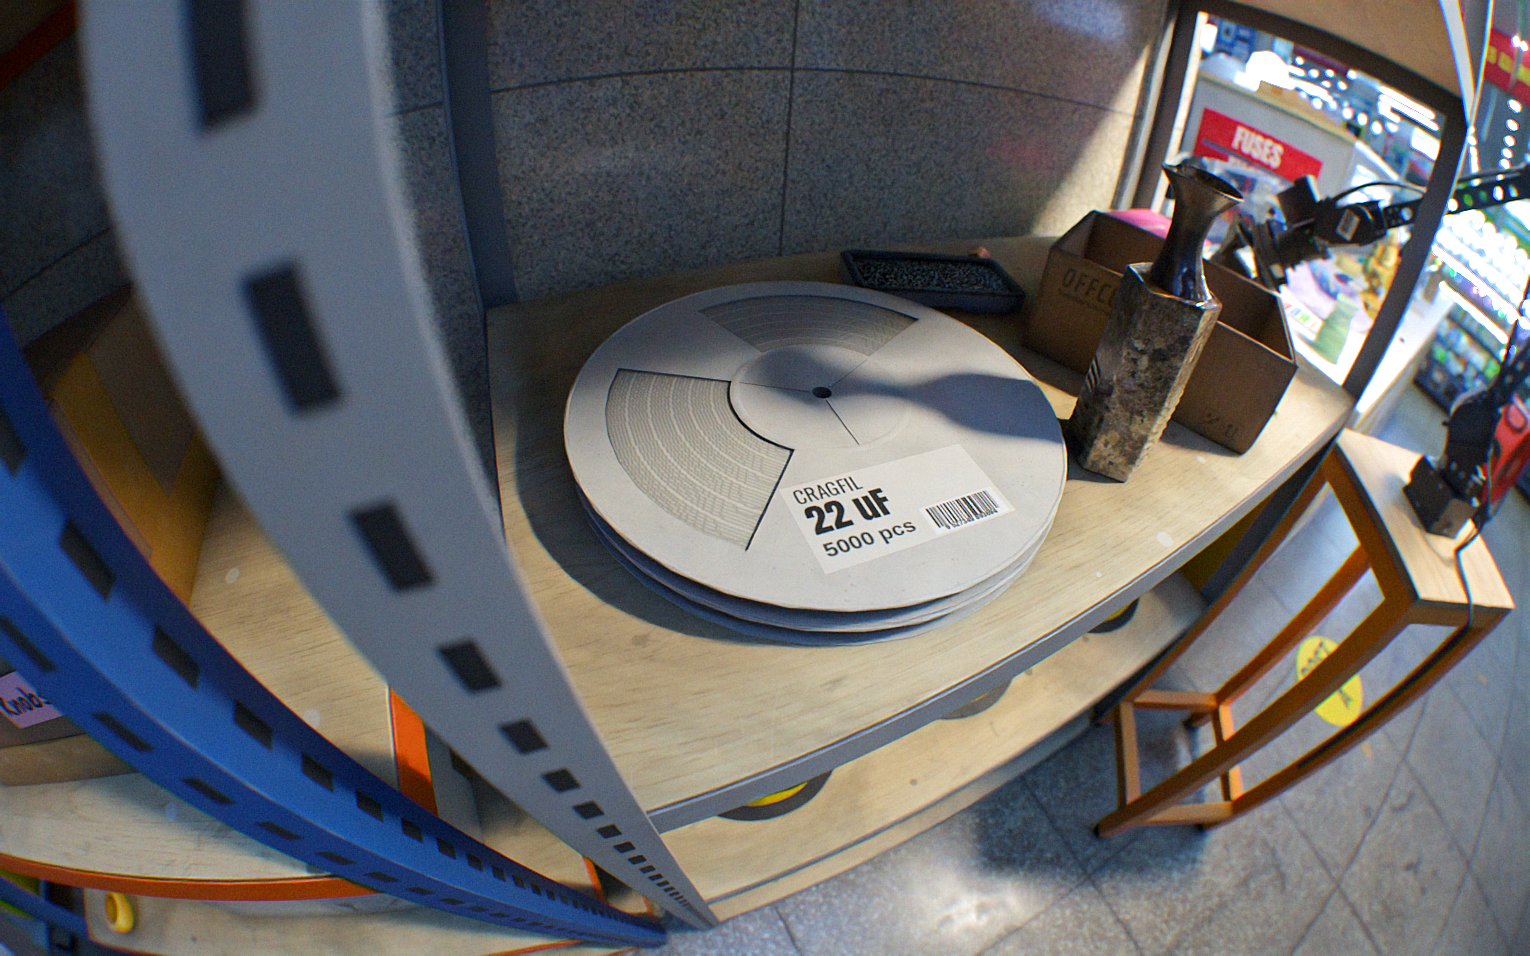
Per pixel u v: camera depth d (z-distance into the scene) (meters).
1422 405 2.743
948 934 0.856
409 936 0.407
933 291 0.541
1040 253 0.712
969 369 0.423
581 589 0.298
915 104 0.585
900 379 0.406
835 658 0.279
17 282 0.194
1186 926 0.785
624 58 0.440
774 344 0.433
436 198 0.444
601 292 0.544
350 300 0.055
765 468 0.334
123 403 0.203
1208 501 0.376
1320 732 1.096
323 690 0.226
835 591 0.273
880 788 0.624
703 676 0.267
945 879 0.949
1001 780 1.027
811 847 0.566
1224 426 0.417
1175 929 0.786
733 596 0.283
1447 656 0.453
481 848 0.256
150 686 0.071
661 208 0.553
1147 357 0.326
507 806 0.562
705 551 0.286
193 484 0.280
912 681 0.270
